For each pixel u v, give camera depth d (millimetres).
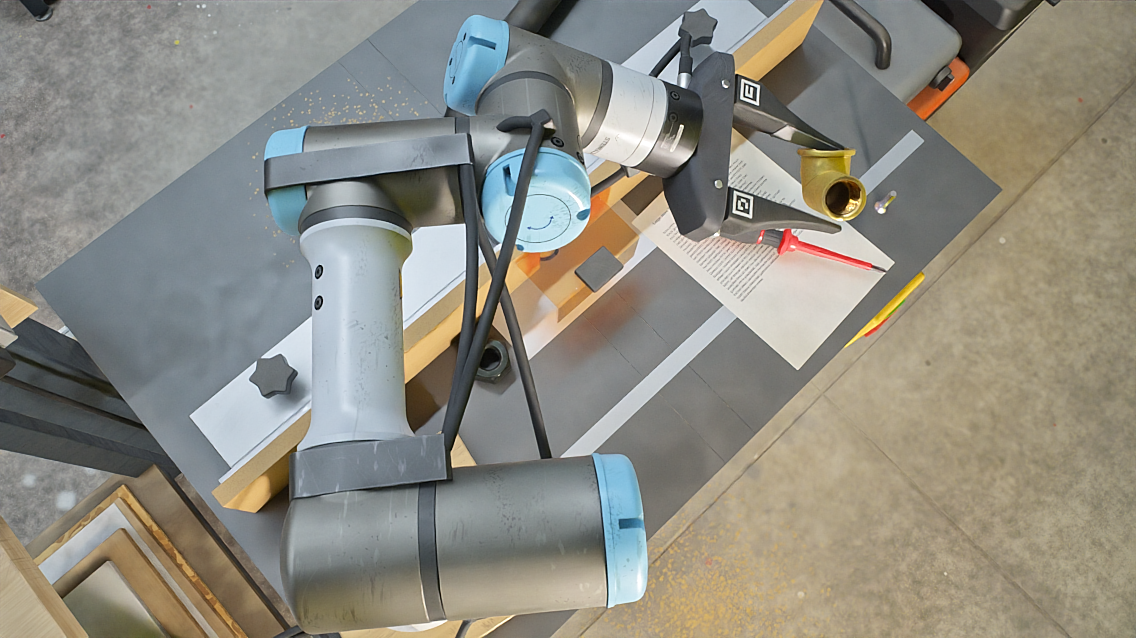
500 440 851
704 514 1715
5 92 1953
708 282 904
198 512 1572
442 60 976
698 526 1708
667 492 840
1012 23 1395
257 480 753
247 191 923
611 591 398
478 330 426
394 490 406
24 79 1964
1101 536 1720
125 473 1504
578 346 881
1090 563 1704
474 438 851
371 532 390
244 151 937
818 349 886
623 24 995
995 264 1887
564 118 491
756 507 1721
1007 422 1784
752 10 996
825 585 1681
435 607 396
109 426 1149
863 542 1706
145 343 872
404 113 955
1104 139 1984
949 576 1691
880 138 960
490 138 470
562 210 467
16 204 1874
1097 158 1969
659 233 919
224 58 1992
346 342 435
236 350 872
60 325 1797
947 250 1894
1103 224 1921
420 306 882
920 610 1671
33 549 1514
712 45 980
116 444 1444
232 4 2035
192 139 1930
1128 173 1960
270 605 1521
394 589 388
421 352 821
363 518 394
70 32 2003
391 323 451
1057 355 1829
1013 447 1769
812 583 1681
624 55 983
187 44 2001
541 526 392
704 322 892
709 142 584
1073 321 1852
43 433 1209
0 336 761
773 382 875
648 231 920
